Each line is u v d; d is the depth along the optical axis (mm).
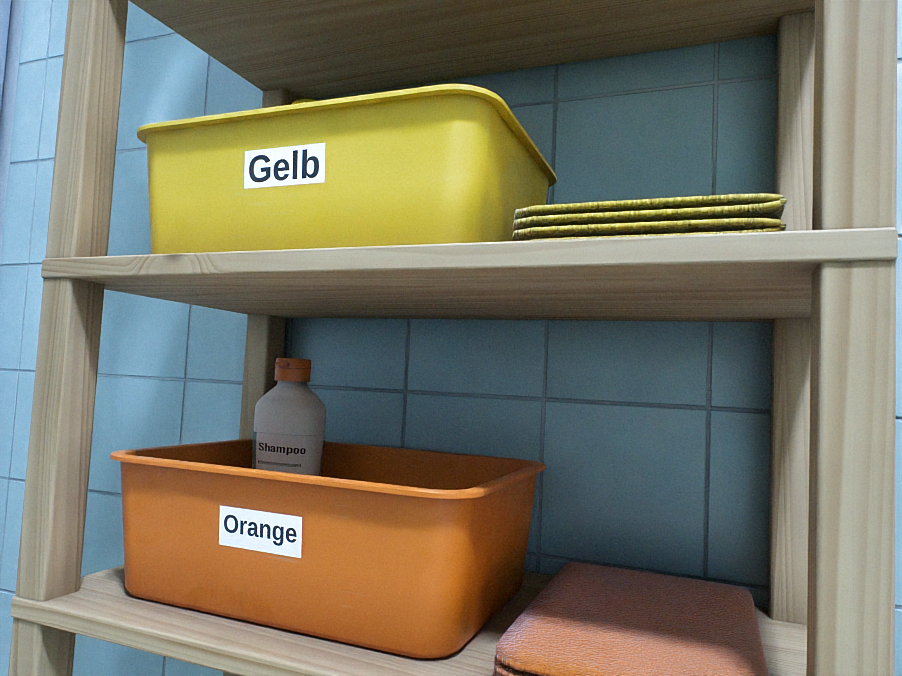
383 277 427
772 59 595
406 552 417
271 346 734
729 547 577
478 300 520
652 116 630
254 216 485
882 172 310
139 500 500
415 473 639
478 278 413
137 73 887
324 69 696
